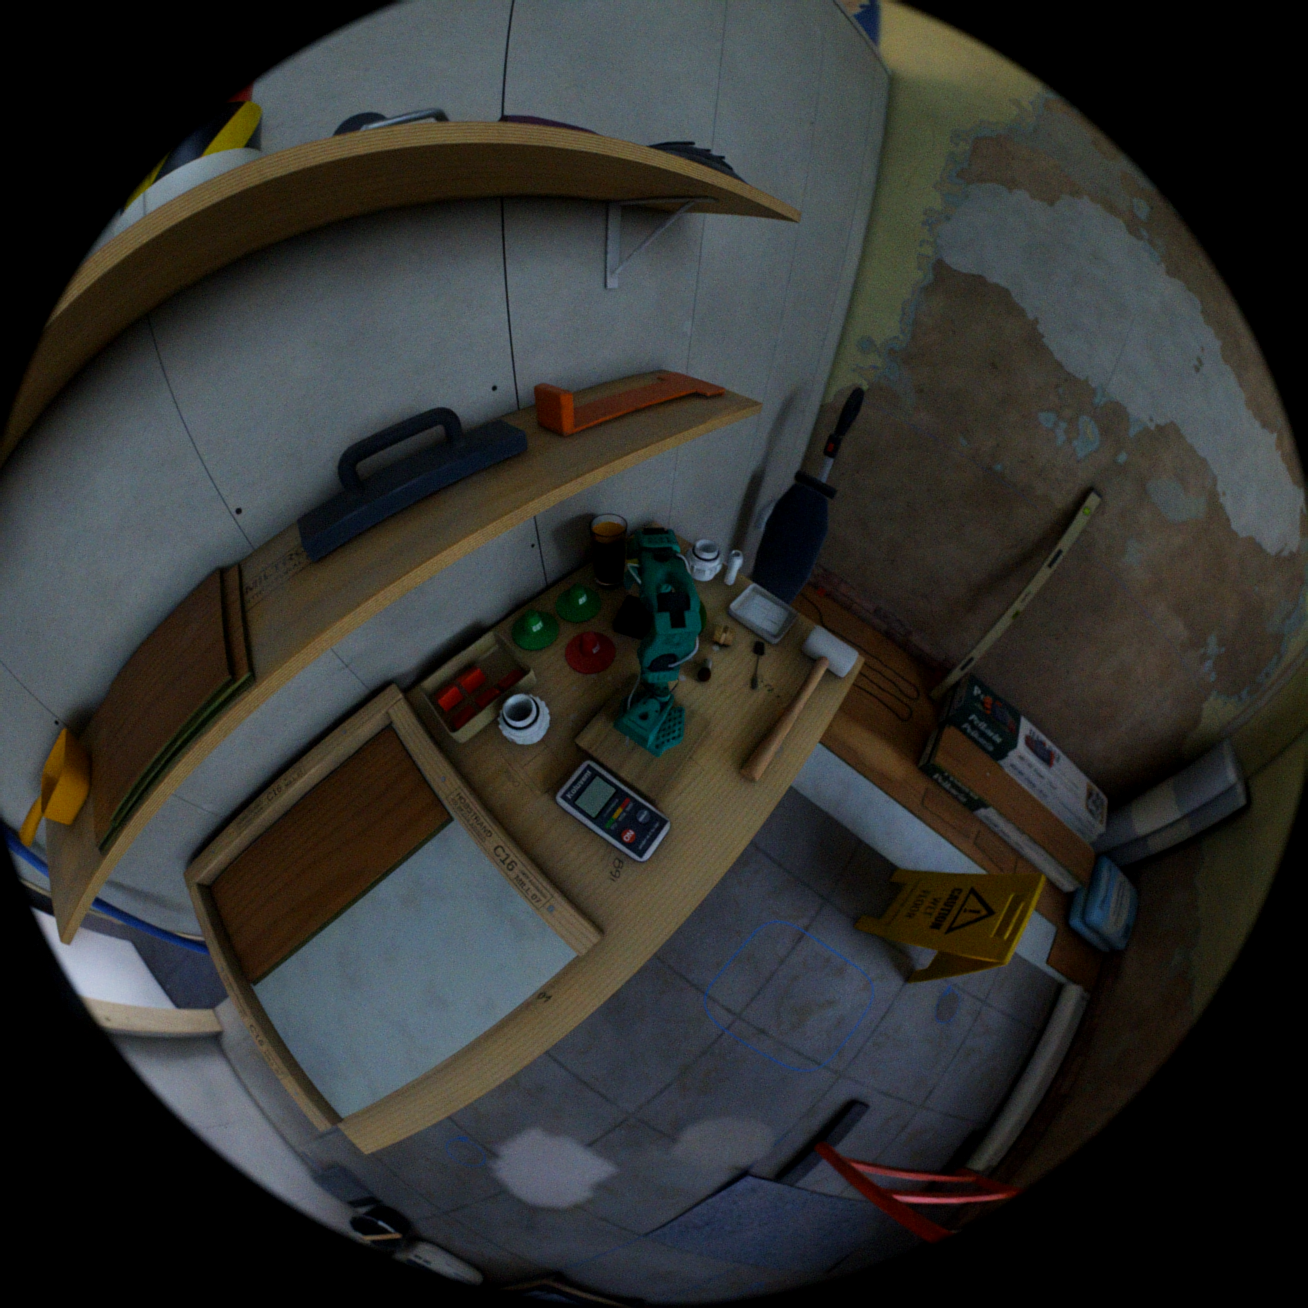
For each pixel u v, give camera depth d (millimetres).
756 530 1629
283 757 448
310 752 463
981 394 874
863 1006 801
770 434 1167
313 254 162
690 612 411
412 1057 247
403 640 564
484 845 428
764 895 1081
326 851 400
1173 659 590
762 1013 828
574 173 190
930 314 825
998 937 560
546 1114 559
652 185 237
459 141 87
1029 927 843
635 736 525
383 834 435
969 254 576
